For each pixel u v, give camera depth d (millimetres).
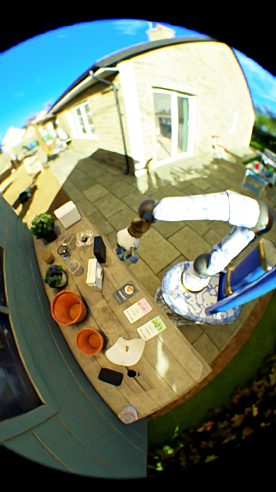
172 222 2042
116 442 156
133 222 414
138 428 303
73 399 285
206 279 533
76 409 244
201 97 1747
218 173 2774
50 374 316
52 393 243
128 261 1797
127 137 2200
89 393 382
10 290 429
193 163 3138
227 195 253
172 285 689
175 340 532
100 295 715
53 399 222
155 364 483
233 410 370
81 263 840
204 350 1054
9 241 628
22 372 930
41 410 147
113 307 670
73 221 1008
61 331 632
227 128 3027
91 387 434
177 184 2588
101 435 171
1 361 772
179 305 626
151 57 723
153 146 2535
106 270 790
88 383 446
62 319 571
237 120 2829
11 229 716
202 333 1167
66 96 1954
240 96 1710
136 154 2510
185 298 638
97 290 729
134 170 2798
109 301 690
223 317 537
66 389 310
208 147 3401
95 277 653
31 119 34457
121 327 609
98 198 2644
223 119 2601
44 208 2858
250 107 2287
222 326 1145
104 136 2782
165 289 690
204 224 1935
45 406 170
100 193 2735
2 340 914
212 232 1836
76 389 350
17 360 1015
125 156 2560
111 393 418
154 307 640
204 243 1760
